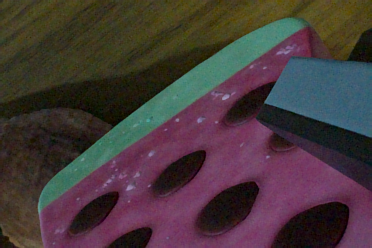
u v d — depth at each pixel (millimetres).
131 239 89
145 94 205
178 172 96
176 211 88
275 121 55
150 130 116
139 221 92
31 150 166
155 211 92
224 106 105
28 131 168
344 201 69
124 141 118
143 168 105
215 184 88
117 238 92
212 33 203
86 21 202
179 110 115
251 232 75
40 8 201
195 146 100
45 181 164
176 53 204
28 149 166
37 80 203
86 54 203
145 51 203
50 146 167
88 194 109
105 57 203
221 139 97
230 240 76
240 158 90
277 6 203
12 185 165
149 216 92
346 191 70
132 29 203
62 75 204
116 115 205
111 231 94
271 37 117
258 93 101
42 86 204
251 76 108
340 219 67
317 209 71
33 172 164
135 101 205
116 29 202
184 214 86
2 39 202
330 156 51
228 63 119
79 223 102
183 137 105
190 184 92
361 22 204
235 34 204
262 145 89
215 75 118
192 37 203
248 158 88
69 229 102
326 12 204
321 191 73
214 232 79
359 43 58
